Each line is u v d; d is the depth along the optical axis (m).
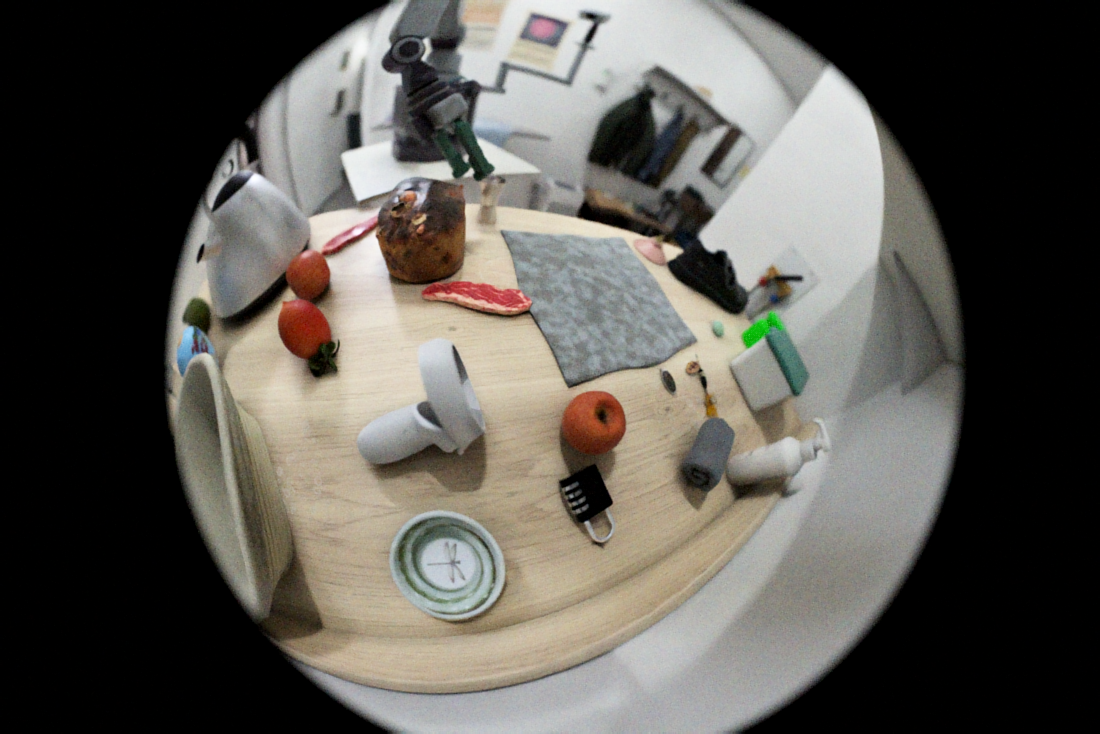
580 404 0.211
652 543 0.213
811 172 0.306
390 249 0.208
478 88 0.188
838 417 0.358
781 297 0.523
